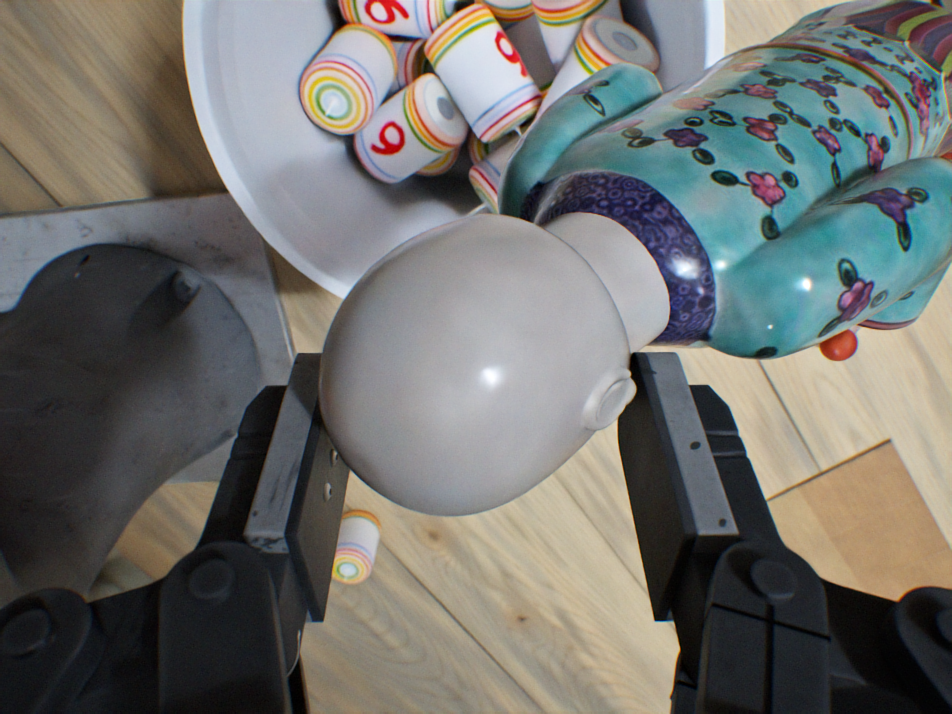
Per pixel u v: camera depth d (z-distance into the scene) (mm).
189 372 601
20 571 452
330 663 920
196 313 625
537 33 463
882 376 693
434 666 915
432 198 546
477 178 465
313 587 93
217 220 625
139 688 76
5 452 479
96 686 75
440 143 451
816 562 803
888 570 804
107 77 588
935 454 733
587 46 381
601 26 389
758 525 90
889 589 818
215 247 637
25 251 645
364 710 962
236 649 72
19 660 72
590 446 744
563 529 799
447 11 465
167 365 582
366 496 787
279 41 422
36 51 580
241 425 103
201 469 756
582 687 924
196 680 70
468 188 579
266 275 648
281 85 430
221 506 92
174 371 587
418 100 439
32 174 629
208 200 616
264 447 100
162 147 613
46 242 640
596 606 854
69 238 638
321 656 914
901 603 76
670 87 386
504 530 803
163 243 637
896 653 74
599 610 857
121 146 614
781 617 75
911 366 686
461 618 872
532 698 938
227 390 649
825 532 782
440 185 575
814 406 711
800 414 716
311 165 446
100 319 566
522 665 908
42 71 587
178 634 74
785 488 761
